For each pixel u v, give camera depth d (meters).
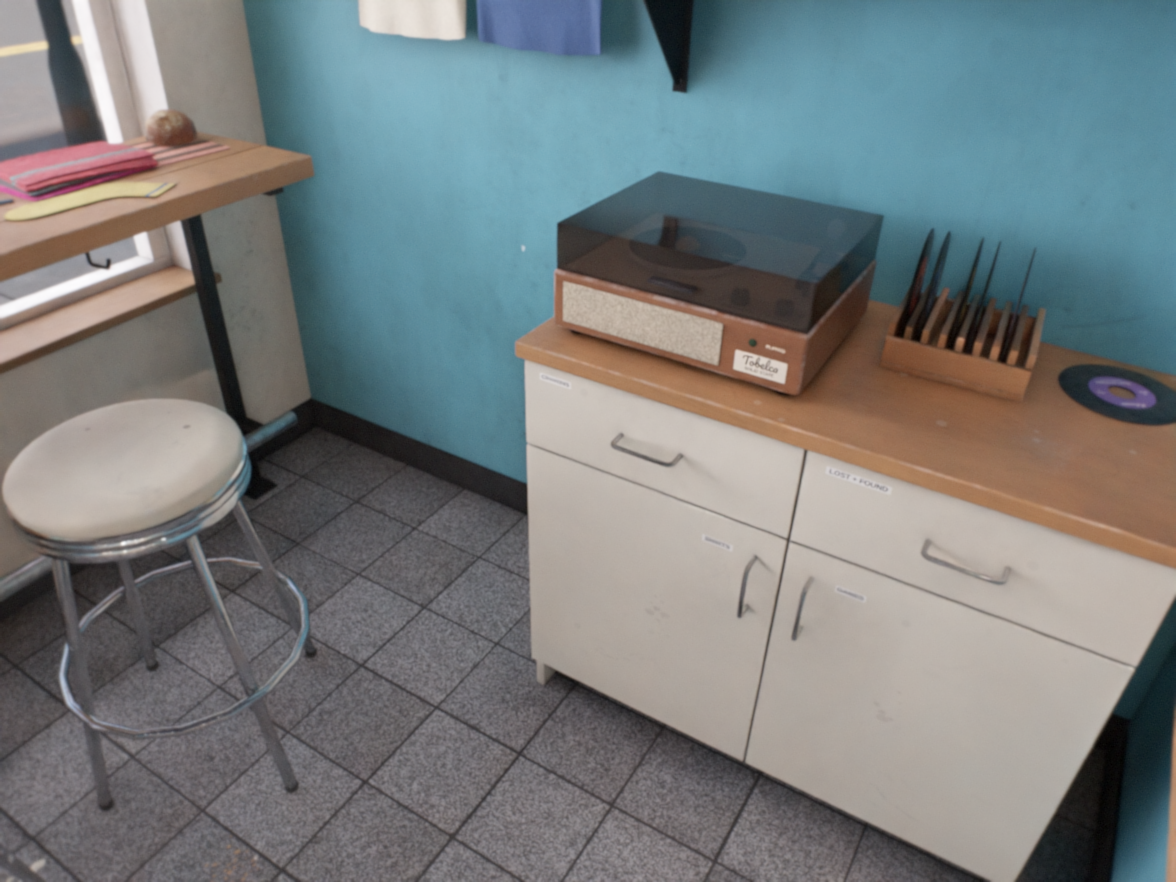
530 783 1.574
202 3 1.845
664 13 1.353
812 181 1.440
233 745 1.625
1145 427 1.143
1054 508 0.989
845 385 1.220
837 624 1.254
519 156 1.729
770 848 1.475
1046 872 1.439
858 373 1.250
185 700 1.710
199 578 1.319
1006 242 1.322
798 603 1.228
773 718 1.421
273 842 1.462
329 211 2.100
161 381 2.058
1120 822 1.399
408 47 1.746
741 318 1.155
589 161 1.650
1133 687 1.558
